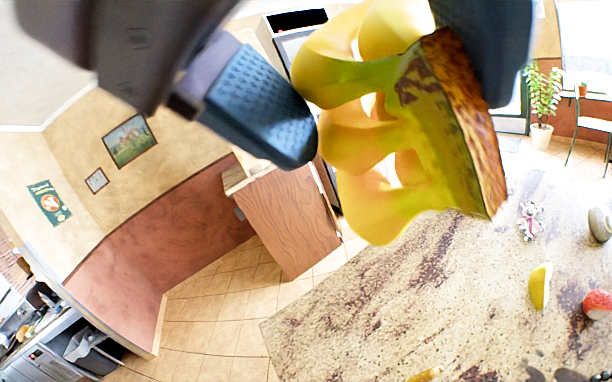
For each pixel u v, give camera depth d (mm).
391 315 210
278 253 1357
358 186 102
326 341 214
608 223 80
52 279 634
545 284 113
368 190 81
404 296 224
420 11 51
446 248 251
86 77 888
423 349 157
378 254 305
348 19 87
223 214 1969
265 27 1119
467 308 167
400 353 166
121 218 1461
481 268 196
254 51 62
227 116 51
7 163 452
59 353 718
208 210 1882
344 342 205
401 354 164
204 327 1339
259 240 2215
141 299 1437
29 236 551
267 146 64
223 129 55
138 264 1632
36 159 746
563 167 962
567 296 94
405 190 62
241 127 55
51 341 709
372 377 155
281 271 1642
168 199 1661
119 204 1425
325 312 253
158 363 1078
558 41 688
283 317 270
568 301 90
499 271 177
